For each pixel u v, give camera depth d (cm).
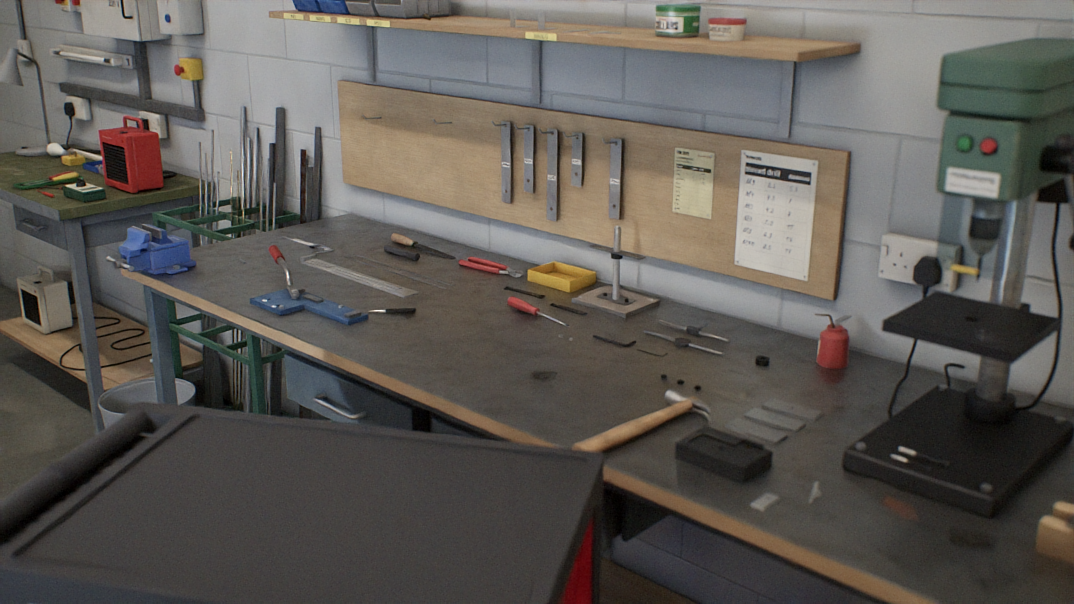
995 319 166.1
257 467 153.6
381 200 318.6
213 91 369.1
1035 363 196.0
